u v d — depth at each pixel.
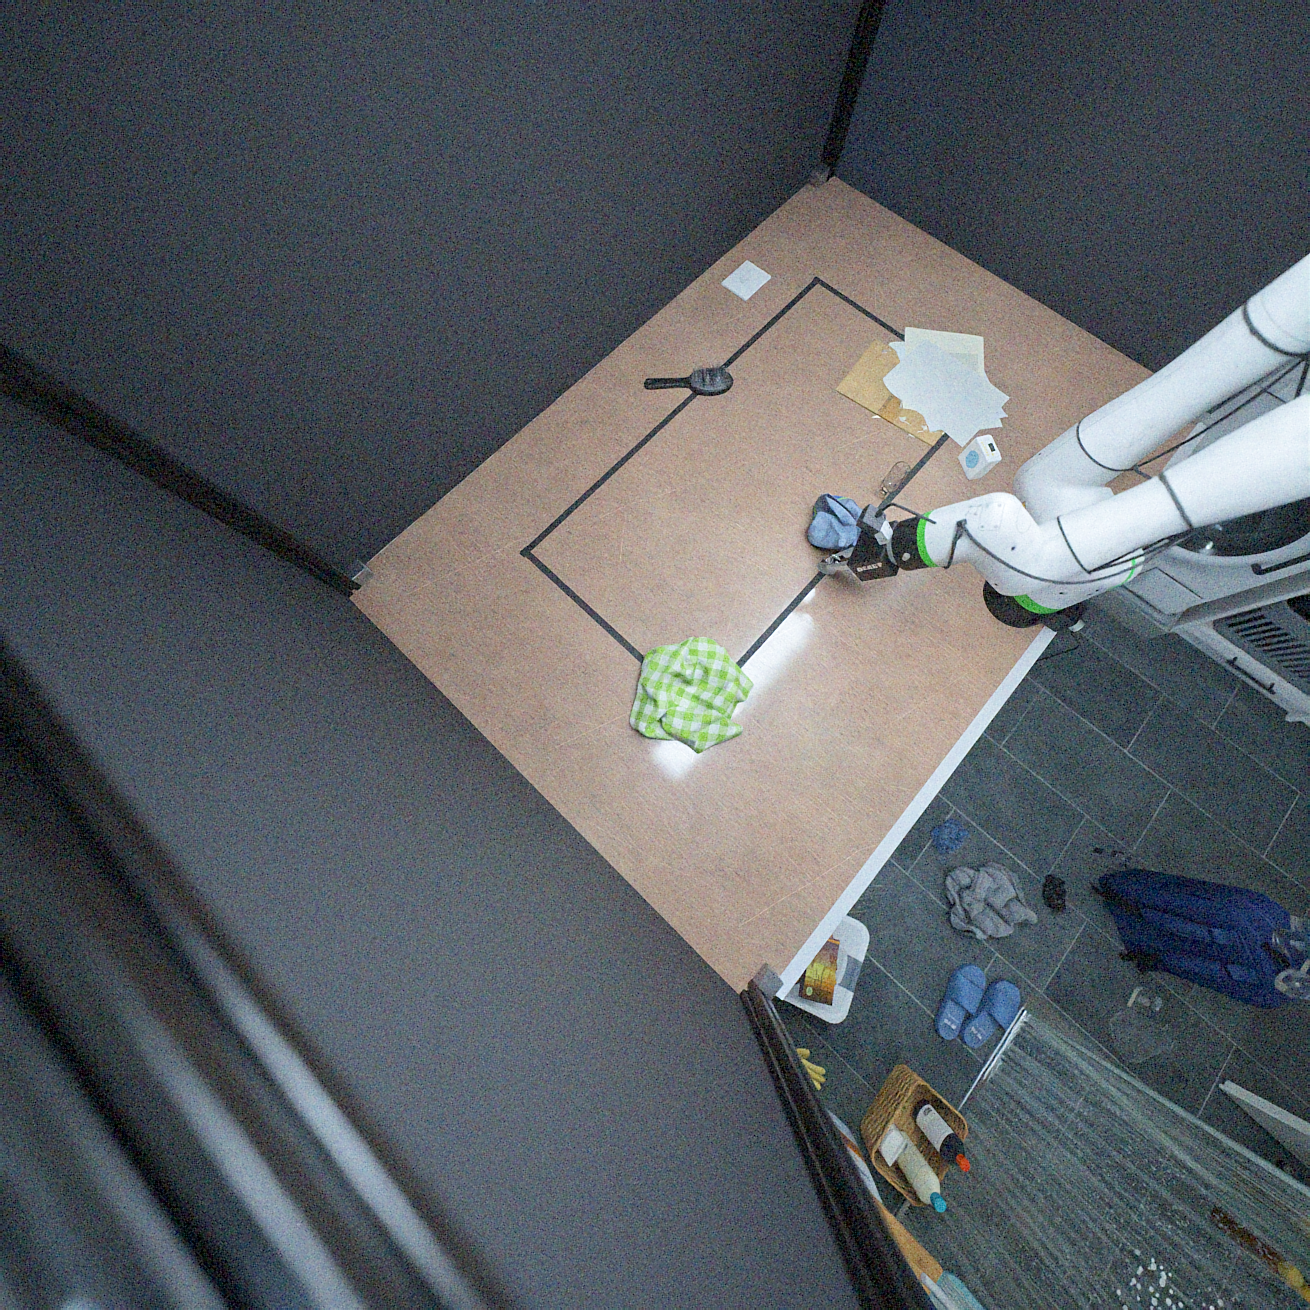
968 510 0.735
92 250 0.501
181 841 0.229
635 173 0.926
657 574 1.073
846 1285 0.365
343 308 0.709
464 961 0.324
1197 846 1.742
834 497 1.016
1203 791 1.790
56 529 0.366
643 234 1.042
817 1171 0.468
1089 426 0.798
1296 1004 1.619
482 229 0.782
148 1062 0.125
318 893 0.271
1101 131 0.992
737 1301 0.266
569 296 1.004
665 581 1.068
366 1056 0.214
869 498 1.120
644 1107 0.349
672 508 1.113
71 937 0.132
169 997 0.137
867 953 1.656
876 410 1.175
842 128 1.257
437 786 0.548
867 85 1.189
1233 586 1.598
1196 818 1.766
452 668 1.019
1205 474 0.610
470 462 1.110
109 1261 0.115
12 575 0.288
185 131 0.495
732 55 0.912
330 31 0.523
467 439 1.057
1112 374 1.207
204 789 0.268
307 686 0.493
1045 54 0.971
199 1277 0.116
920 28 1.061
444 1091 0.230
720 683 0.978
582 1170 0.256
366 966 0.255
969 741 0.985
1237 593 1.741
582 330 1.096
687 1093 0.416
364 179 0.628
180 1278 0.115
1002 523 0.699
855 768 0.968
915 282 1.280
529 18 0.644
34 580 0.299
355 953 0.256
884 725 0.990
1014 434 1.163
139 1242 0.116
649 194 0.983
